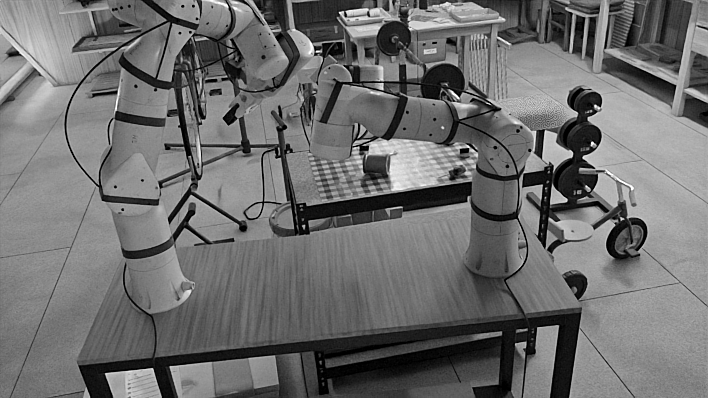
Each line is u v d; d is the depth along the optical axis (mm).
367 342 1461
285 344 1445
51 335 2819
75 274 3248
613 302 2752
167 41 1226
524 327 1477
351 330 1443
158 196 1372
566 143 3322
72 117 5452
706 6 4066
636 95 4976
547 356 2487
